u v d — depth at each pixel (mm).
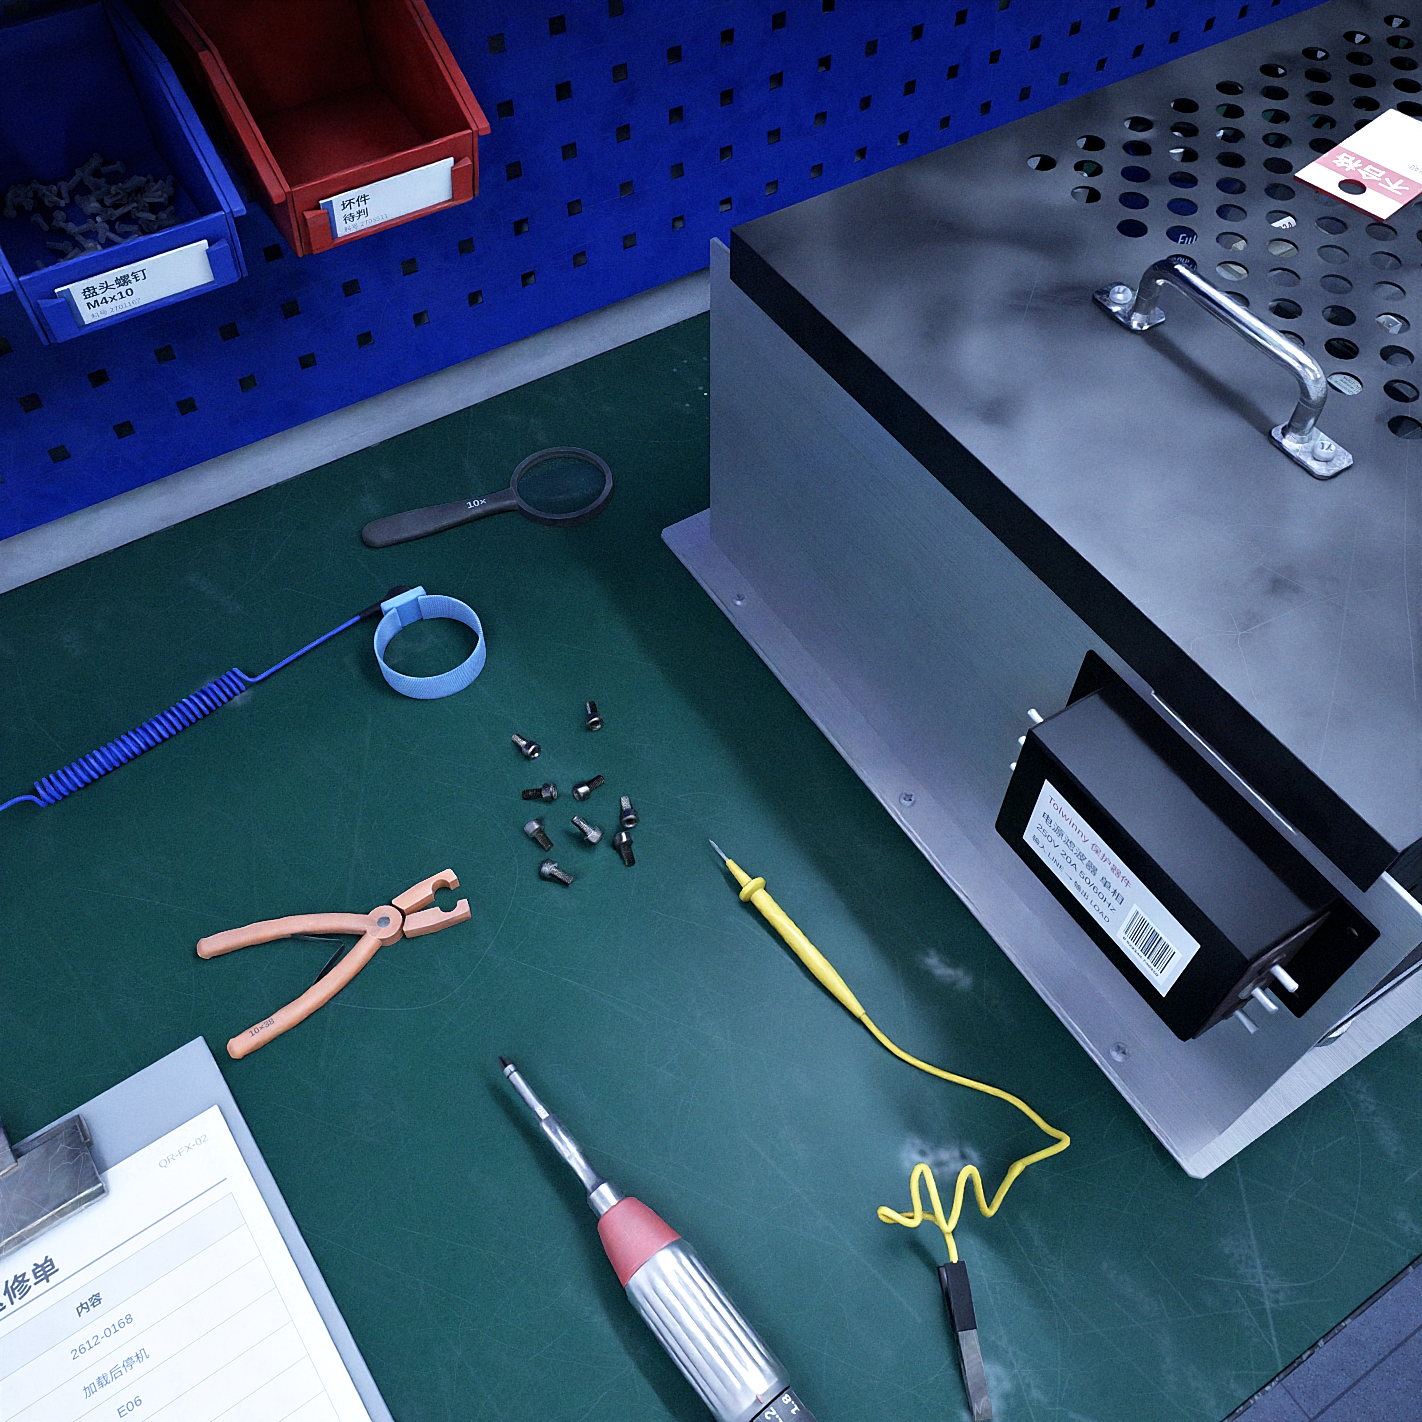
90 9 582
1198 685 472
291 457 881
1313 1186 604
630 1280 556
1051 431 538
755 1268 584
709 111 821
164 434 771
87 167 621
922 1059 640
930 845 695
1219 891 459
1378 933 450
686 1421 548
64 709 764
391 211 599
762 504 735
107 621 804
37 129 605
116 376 729
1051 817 514
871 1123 622
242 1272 578
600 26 739
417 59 606
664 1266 552
